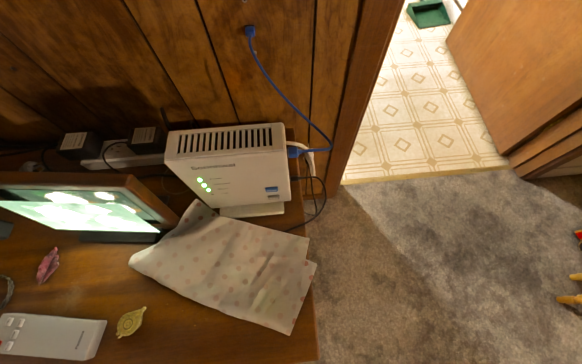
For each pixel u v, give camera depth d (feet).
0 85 1.405
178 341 1.206
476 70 4.350
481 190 3.691
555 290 3.084
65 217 1.194
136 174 1.617
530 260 3.244
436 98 4.522
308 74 1.559
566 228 3.435
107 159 1.551
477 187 3.714
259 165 1.051
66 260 1.375
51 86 1.446
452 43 4.958
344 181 3.752
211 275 1.296
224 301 1.244
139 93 1.558
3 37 1.175
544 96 3.200
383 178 3.775
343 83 1.657
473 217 3.506
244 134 1.004
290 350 1.190
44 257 1.383
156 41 1.268
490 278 3.148
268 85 1.606
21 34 1.171
